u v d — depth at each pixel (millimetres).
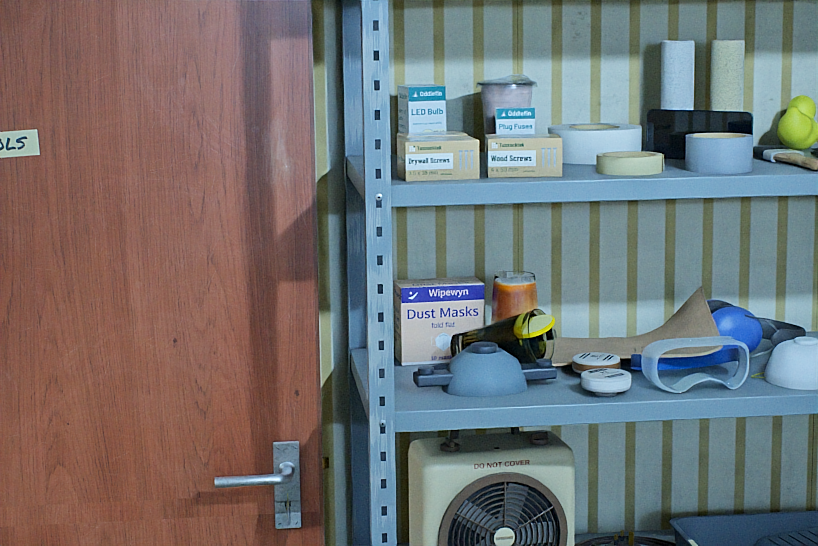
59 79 2396
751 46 2663
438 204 2208
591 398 2309
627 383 2308
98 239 2443
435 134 2396
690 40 2540
